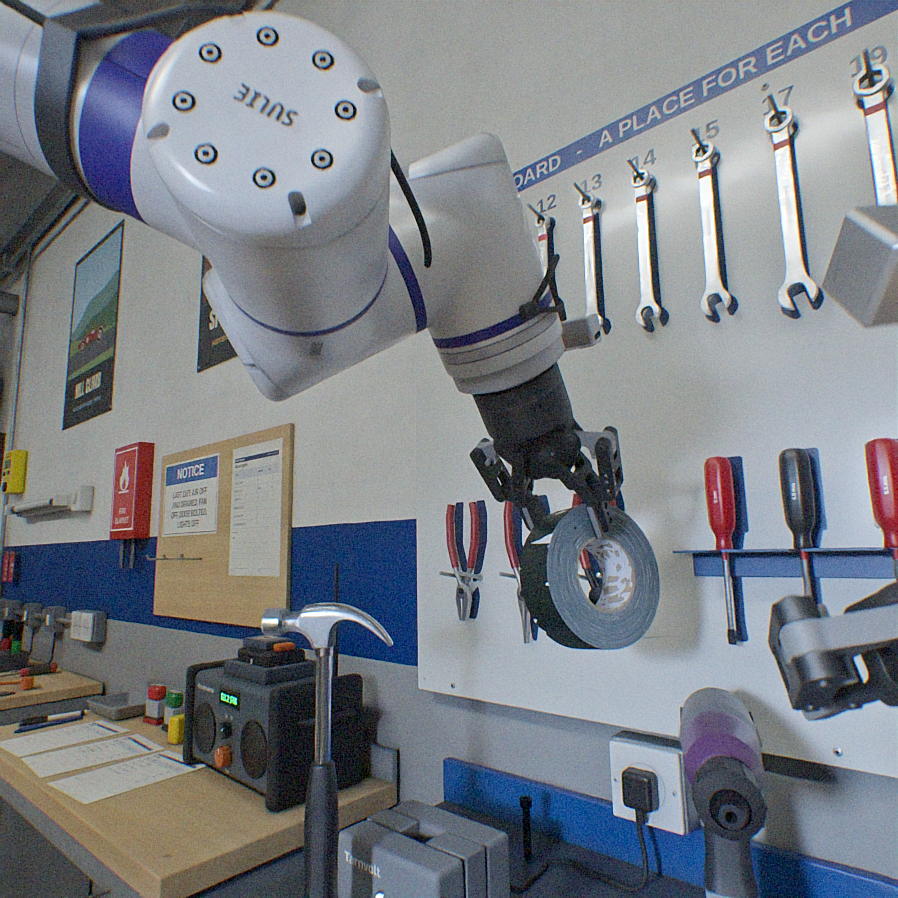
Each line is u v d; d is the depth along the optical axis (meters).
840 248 0.172
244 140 0.238
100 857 0.829
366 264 0.307
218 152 0.236
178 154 0.235
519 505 0.569
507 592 0.873
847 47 0.653
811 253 0.656
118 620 1.842
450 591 0.943
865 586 0.594
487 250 0.414
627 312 0.793
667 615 0.718
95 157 0.275
